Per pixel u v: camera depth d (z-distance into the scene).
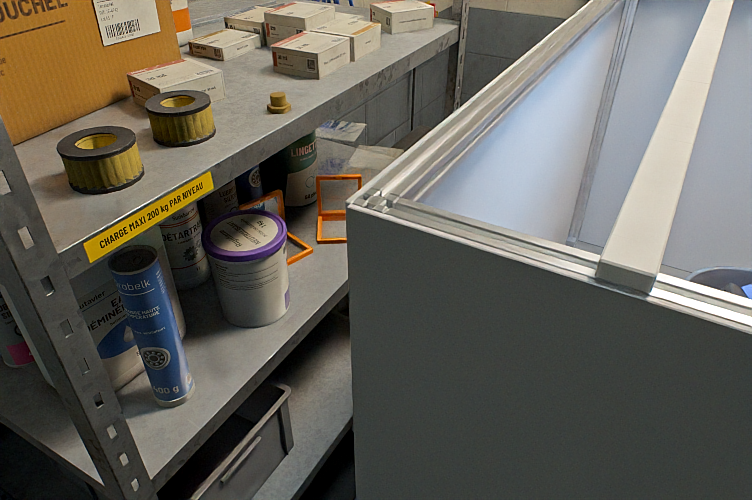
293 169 1.130
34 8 0.629
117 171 0.563
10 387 0.791
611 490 0.463
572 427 0.449
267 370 0.842
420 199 0.506
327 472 1.546
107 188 0.560
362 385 0.569
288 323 0.899
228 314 0.885
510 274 0.403
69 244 0.490
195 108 0.635
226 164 0.631
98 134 0.583
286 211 1.176
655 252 0.373
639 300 0.361
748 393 0.355
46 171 0.600
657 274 0.356
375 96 2.163
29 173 0.596
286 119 0.716
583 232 1.827
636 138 1.593
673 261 1.722
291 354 1.358
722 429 0.378
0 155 0.411
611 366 0.399
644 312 0.363
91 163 0.544
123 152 0.554
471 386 0.485
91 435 0.577
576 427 0.446
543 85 0.916
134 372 0.794
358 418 0.604
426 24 1.067
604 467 0.453
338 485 1.515
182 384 0.753
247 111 0.738
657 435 0.409
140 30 0.765
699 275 1.269
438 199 0.637
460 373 0.484
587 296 0.379
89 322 0.704
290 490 1.071
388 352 0.520
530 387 0.450
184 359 0.746
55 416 0.751
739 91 1.409
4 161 0.415
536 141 0.994
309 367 1.324
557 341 0.412
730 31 1.356
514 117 0.818
